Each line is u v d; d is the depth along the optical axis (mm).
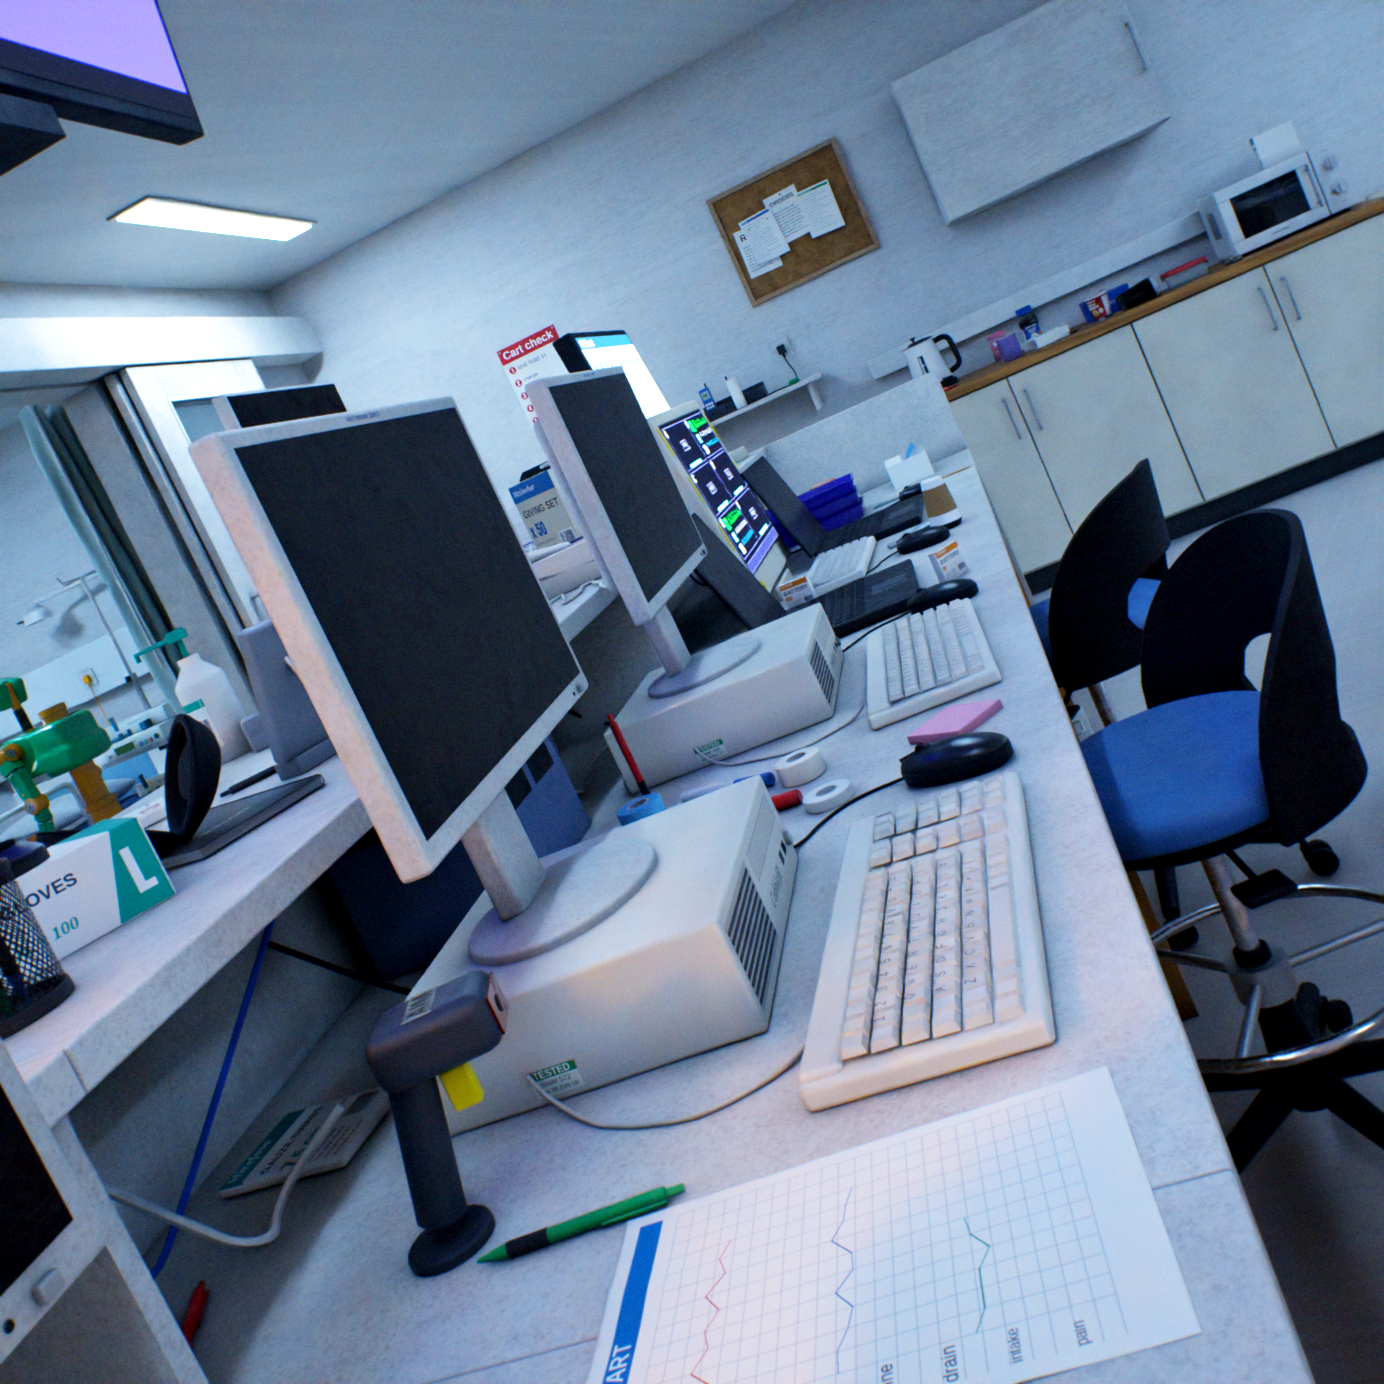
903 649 1797
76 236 4444
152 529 4857
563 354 3148
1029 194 5642
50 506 6839
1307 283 4986
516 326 6182
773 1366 640
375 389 6376
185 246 5105
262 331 5847
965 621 1808
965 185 5394
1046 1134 717
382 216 6004
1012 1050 800
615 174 5959
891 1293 652
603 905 1075
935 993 861
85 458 5029
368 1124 1109
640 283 6033
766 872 1149
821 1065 842
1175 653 1892
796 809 1436
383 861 1459
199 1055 1231
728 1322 684
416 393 6340
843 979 943
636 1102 958
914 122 5384
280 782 1465
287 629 889
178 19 3253
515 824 1179
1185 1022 2200
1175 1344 549
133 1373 778
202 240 5128
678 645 1915
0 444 6825
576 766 2137
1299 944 2270
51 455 4930
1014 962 864
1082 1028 799
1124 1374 546
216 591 4860
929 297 5803
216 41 3469
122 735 5832
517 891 1128
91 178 4004
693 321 6020
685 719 1765
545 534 2984
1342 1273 1584
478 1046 839
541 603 1336
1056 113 5276
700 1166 839
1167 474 5216
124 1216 1080
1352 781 1570
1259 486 5225
